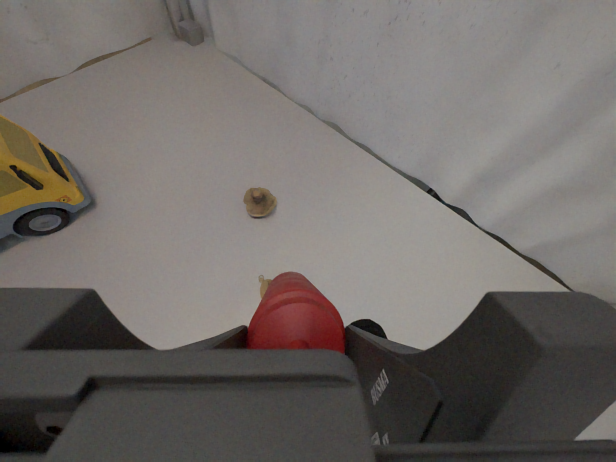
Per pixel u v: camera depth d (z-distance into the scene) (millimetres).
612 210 333
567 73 277
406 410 70
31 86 1573
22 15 426
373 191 484
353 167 504
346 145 528
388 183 497
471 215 483
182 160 461
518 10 269
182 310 353
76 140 452
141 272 369
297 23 433
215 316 355
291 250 412
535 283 441
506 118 344
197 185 443
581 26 253
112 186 422
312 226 436
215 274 380
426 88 378
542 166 353
